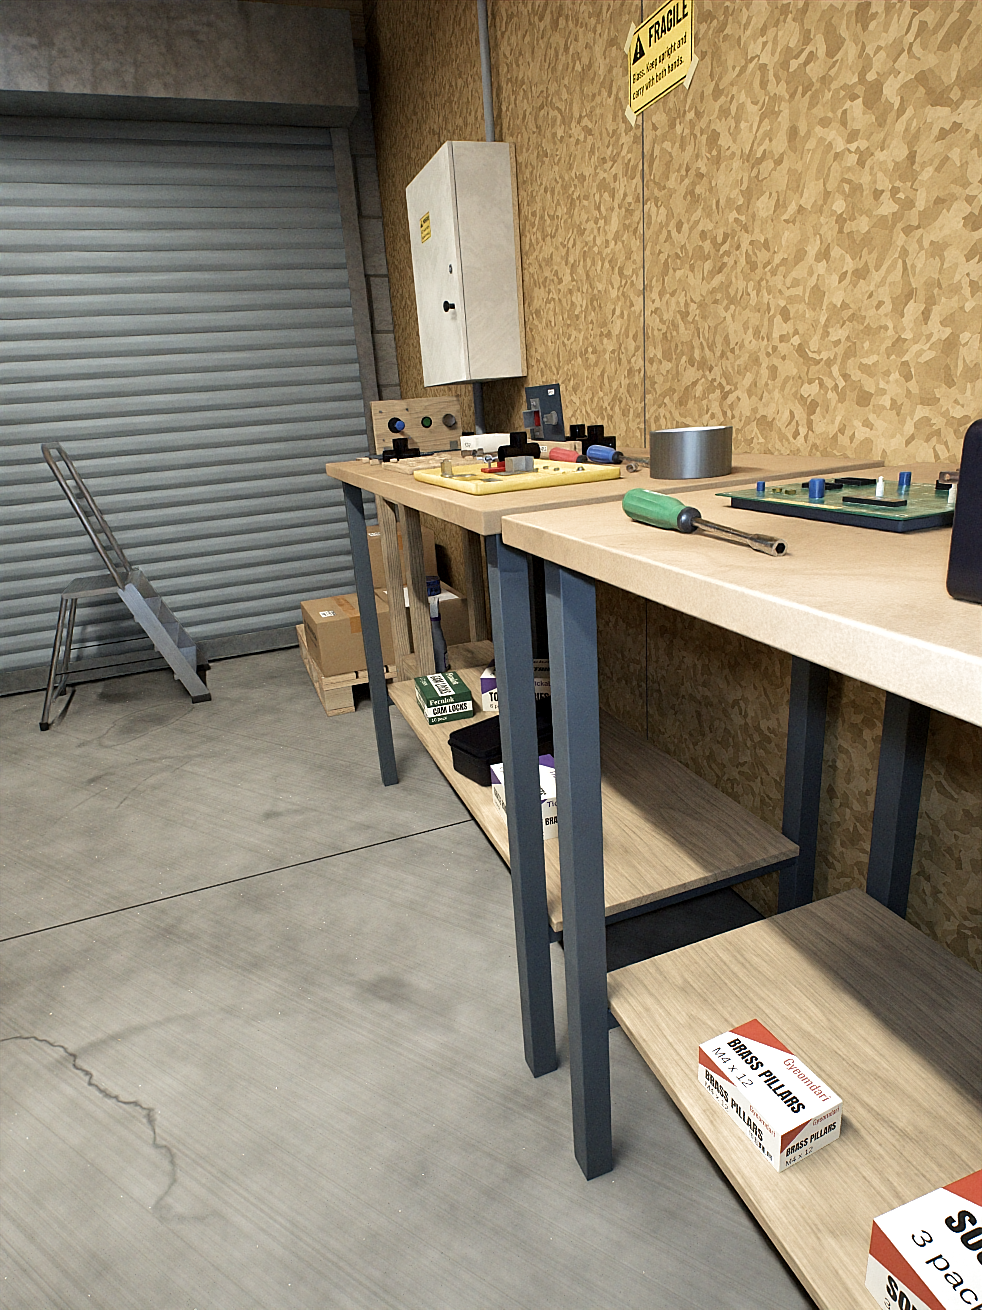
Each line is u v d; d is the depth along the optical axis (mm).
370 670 2035
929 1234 593
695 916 1522
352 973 1440
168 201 2886
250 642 3451
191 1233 999
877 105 960
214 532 3268
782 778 1372
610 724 1745
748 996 940
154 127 2806
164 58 2567
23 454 2948
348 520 1921
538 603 2154
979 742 984
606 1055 969
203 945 1551
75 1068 1274
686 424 1455
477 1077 1197
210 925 1611
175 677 2888
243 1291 927
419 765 2260
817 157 1060
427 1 2305
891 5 919
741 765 1483
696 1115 792
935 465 933
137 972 1488
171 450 3131
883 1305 612
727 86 1198
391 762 2133
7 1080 1261
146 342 2987
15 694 3178
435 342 2232
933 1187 704
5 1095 1232
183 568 3265
